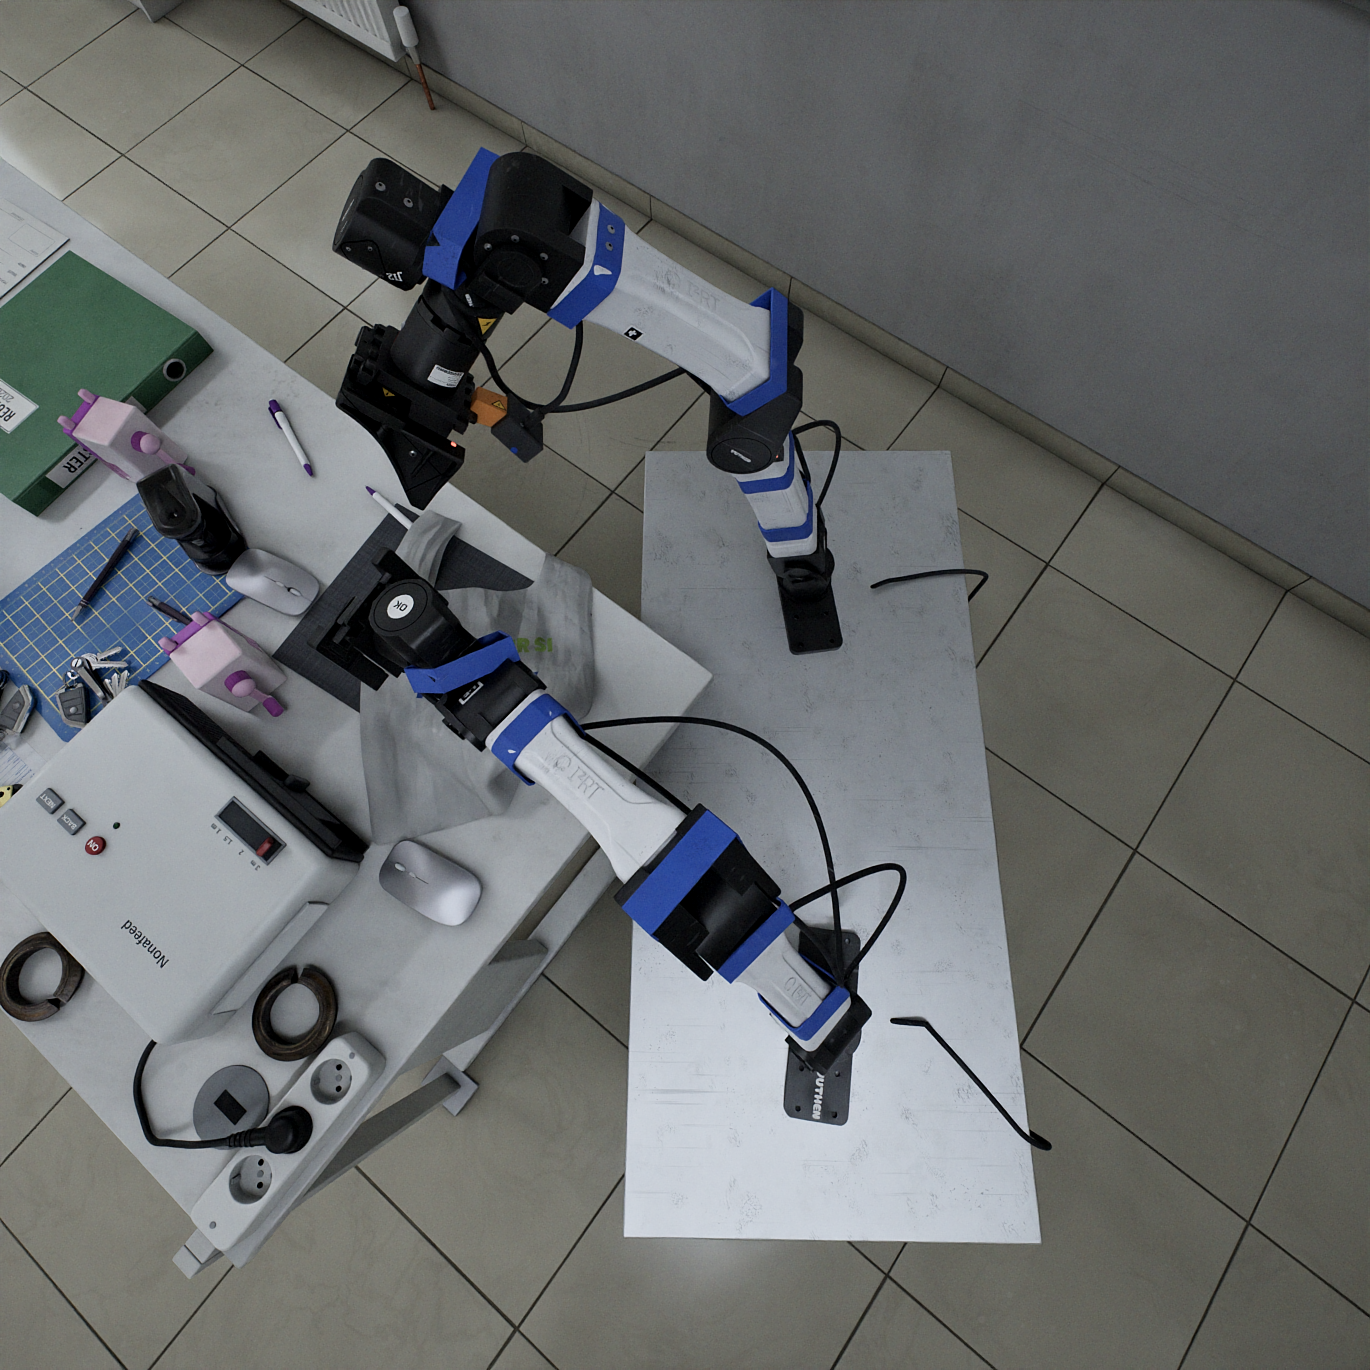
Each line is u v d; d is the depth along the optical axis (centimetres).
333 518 98.5
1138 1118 141.5
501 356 197.7
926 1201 82.2
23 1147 143.0
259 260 209.1
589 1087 144.6
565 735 61.6
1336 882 153.9
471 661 65.6
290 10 240.7
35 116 227.9
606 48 176.9
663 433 189.6
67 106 229.0
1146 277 140.2
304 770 88.3
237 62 234.0
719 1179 83.1
